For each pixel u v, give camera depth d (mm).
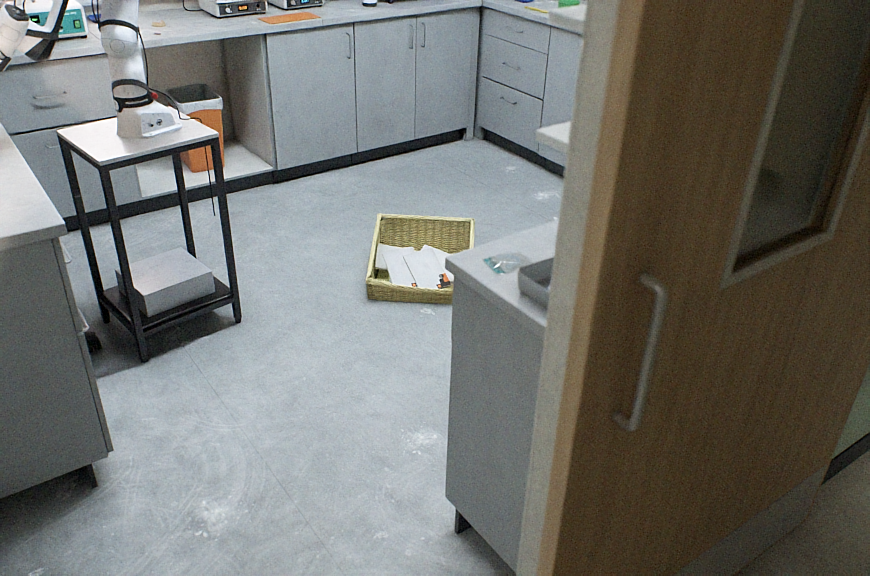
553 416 1482
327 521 2258
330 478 2406
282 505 2307
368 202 4167
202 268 3022
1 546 2158
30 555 2134
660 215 1128
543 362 1459
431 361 2942
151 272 2986
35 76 3349
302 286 3396
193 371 2856
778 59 1128
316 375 2852
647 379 1221
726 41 1036
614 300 1156
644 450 1444
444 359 2955
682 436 1516
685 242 1202
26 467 2183
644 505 1555
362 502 2324
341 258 3623
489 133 4994
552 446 1513
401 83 4491
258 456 2482
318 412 2673
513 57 4494
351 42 4181
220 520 2253
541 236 1928
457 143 4972
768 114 1174
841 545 2230
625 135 998
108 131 2704
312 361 2925
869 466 2511
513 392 1766
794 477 2049
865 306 1794
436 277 3353
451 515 2288
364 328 3124
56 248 1963
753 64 1097
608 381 1252
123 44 2439
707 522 1811
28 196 2062
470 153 4825
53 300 2015
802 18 1233
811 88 1345
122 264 2668
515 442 1820
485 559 2155
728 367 1501
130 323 2888
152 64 4168
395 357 2959
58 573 2086
